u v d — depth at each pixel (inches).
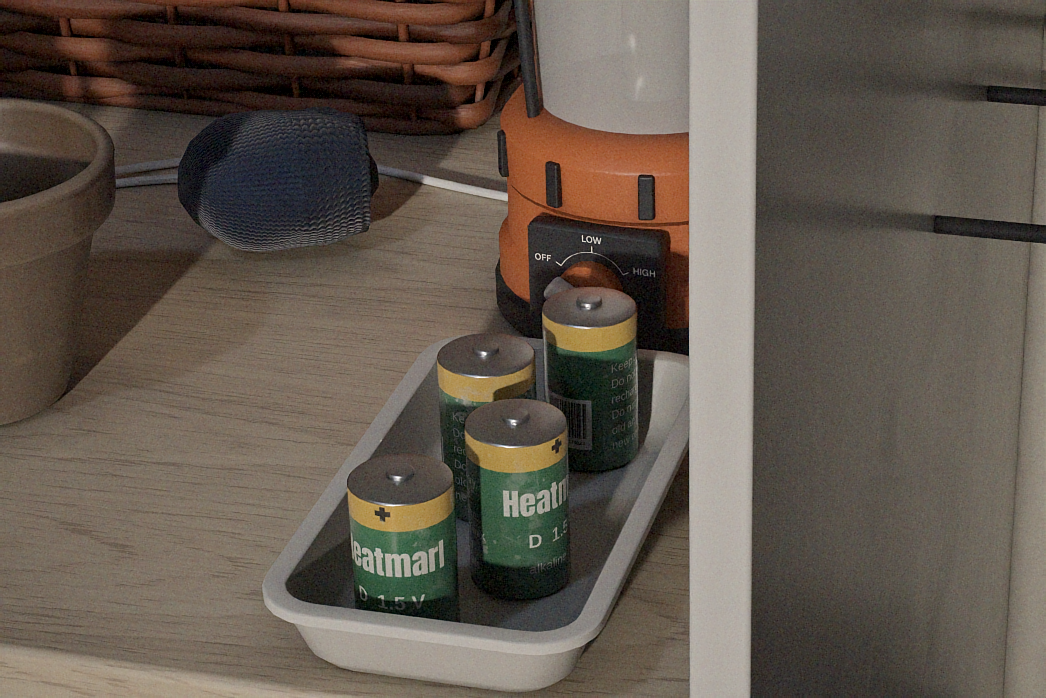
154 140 49.42
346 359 41.19
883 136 37.00
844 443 36.57
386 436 36.56
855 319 36.35
